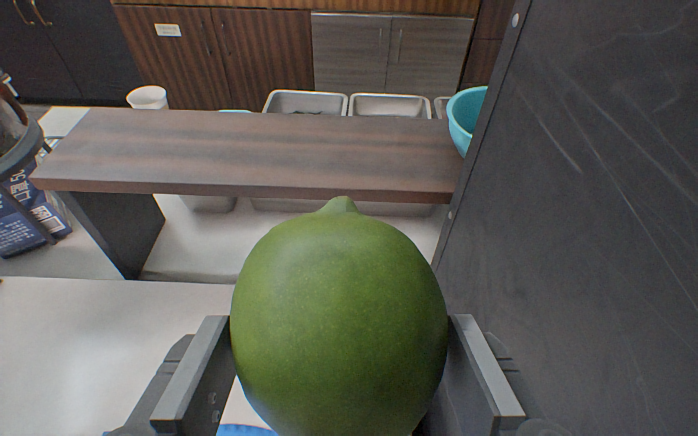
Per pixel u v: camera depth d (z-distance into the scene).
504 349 0.100
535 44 0.217
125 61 2.136
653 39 0.130
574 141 0.175
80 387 0.425
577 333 0.167
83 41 2.056
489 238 0.278
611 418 0.144
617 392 0.142
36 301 0.496
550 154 0.196
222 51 1.829
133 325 0.477
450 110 0.423
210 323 0.103
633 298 0.135
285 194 0.417
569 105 0.180
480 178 0.302
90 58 2.128
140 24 1.744
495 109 0.275
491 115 0.282
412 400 0.088
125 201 0.540
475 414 0.087
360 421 0.085
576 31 0.177
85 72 2.194
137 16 1.718
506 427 0.078
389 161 0.440
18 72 2.206
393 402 0.086
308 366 0.082
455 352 0.102
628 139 0.141
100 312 0.488
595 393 0.154
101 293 0.506
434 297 0.097
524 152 0.226
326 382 0.082
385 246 0.094
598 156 0.157
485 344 0.096
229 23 1.729
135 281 0.520
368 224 0.100
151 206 0.611
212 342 0.096
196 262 0.603
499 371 0.088
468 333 0.100
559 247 0.184
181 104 2.058
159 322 0.480
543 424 0.074
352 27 1.709
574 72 0.177
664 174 0.124
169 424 0.075
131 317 0.484
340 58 1.819
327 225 0.097
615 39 0.150
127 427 0.072
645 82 0.133
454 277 0.366
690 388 0.112
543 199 0.201
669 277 0.120
